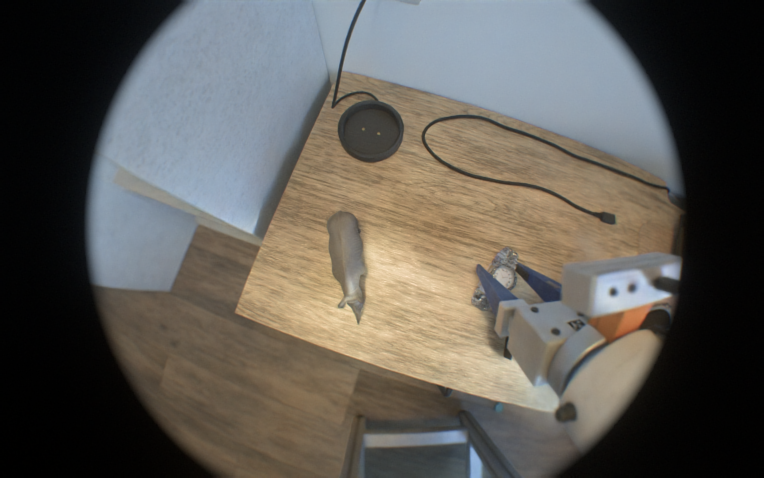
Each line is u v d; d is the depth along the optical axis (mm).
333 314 325
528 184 368
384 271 339
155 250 806
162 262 850
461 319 326
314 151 380
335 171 373
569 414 133
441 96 409
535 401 301
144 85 150
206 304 909
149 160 176
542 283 264
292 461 784
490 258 345
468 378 308
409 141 387
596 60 265
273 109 316
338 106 400
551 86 325
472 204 364
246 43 232
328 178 370
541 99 351
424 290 334
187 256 951
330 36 362
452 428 718
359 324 322
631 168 386
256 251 962
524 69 317
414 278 337
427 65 364
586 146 393
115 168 548
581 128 371
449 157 381
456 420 830
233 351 872
